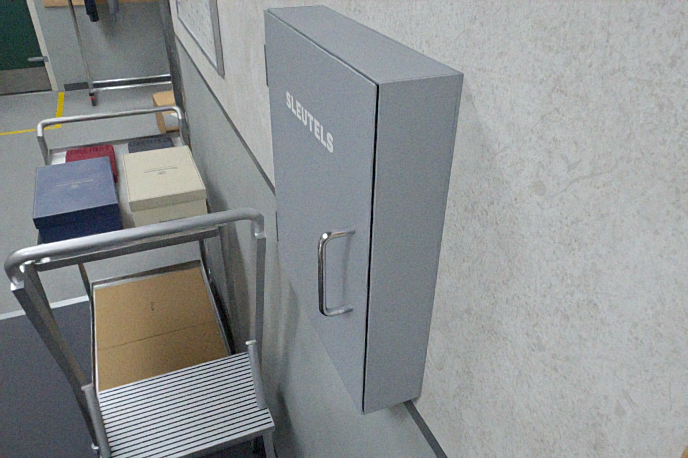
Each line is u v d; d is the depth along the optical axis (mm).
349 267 504
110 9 4623
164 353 2032
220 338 2104
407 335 529
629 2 261
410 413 631
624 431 320
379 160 409
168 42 2937
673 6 241
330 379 952
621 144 282
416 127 406
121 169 1956
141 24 5291
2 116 4717
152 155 1766
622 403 317
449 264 476
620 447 326
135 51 5393
